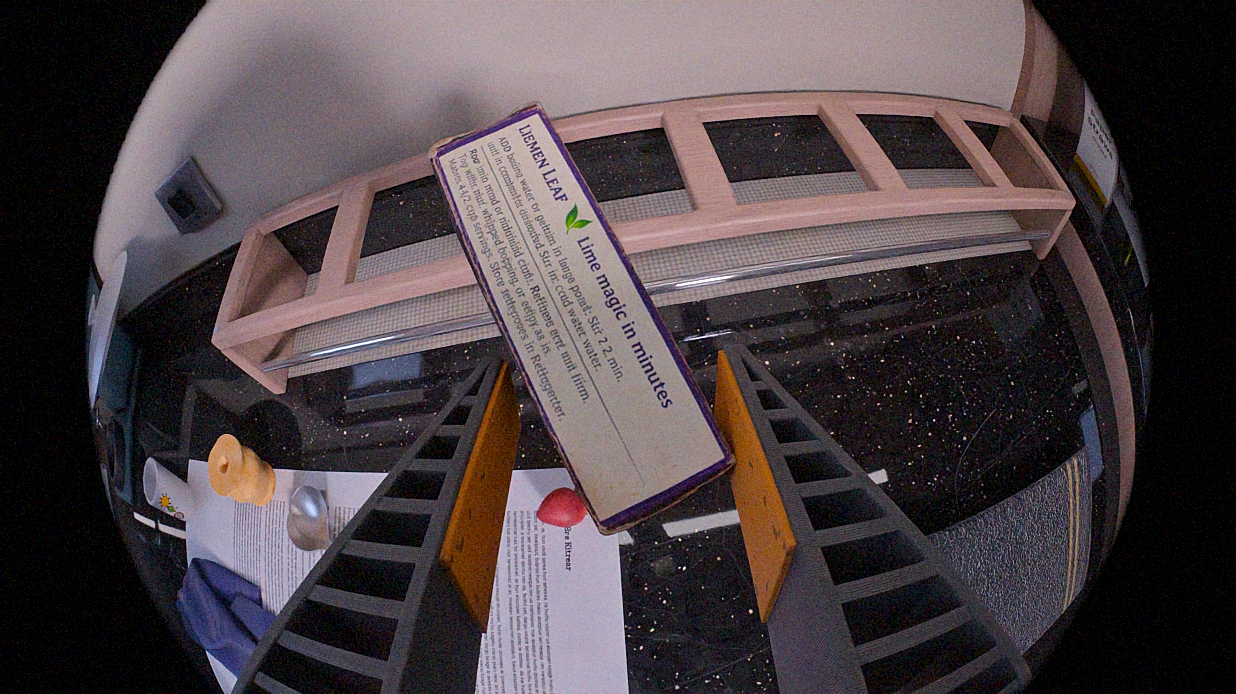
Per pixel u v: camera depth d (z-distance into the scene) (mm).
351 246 283
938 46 276
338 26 221
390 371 341
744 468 76
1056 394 270
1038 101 311
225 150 265
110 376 293
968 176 386
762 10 266
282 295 354
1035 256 335
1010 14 207
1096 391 259
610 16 264
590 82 309
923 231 355
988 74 291
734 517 271
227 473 255
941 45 275
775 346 321
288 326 268
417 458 70
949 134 302
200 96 206
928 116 318
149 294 354
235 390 349
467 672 54
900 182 264
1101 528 191
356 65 253
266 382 322
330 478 302
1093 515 205
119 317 352
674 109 311
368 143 313
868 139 285
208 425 334
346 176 333
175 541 273
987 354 297
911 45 281
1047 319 302
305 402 335
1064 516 207
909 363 303
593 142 348
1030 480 245
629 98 325
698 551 263
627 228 261
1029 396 275
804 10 264
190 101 202
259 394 344
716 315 337
